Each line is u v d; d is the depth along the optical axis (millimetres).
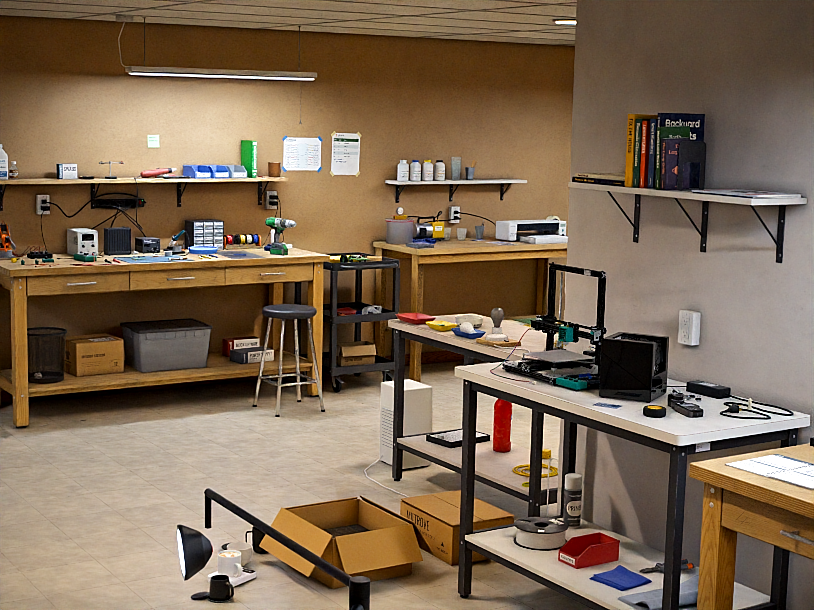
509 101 9939
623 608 4389
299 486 6615
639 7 4968
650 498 5076
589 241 5286
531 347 5975
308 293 8581
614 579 4625
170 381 8115
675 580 4177
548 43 9906
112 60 8313
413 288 9091
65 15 7834
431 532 5640
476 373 4944
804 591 4466
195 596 5079
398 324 6568
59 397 8411
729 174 4641
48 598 5048
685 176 4612
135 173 8490
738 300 4641
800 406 4436
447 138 9694
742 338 4636
